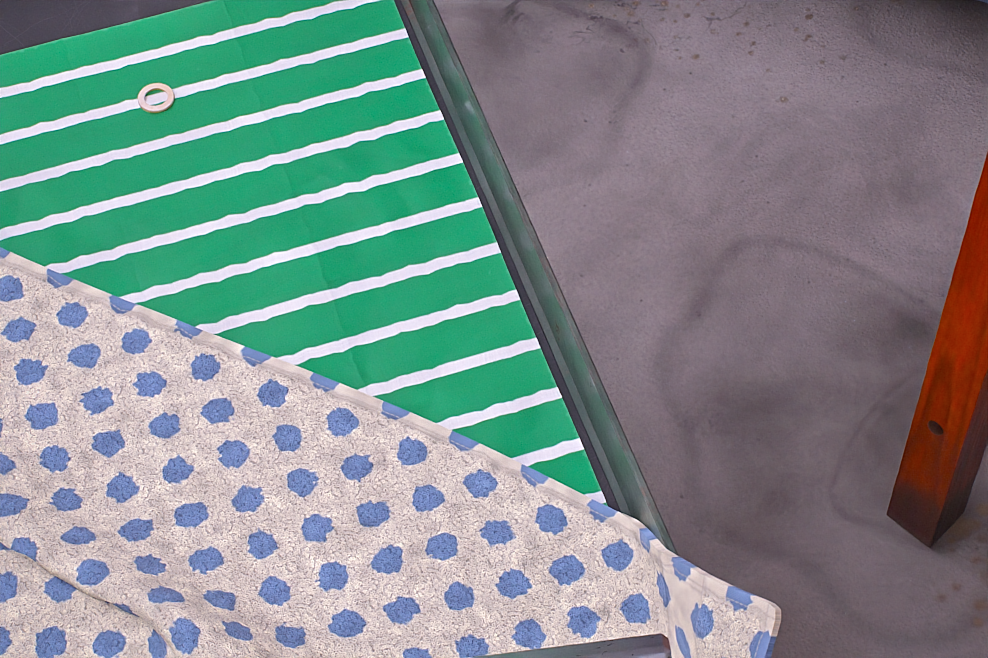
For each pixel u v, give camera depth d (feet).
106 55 4.114
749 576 6.363
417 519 3.547
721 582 3.267
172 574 3.475
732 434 6.626
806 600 6.318
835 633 6.259
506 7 7.579
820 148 7.220
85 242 3.877
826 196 7.111
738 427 6.639
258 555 3.515
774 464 6.566
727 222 7.061
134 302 3.804
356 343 3.751
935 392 5.835
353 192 3.929
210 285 3.822
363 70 4.084
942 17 7.523
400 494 3.572
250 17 4.160
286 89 4.062
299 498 3.572
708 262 6.975
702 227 7.051
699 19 7.535
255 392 3.685
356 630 3.440
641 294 6.912
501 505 3.559
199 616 3.374
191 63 4.100
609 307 6.887
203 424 3.651
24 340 3.747
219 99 4.051
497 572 3.492
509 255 3.851
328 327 3.770
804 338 6.812
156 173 3.959
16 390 3.692
